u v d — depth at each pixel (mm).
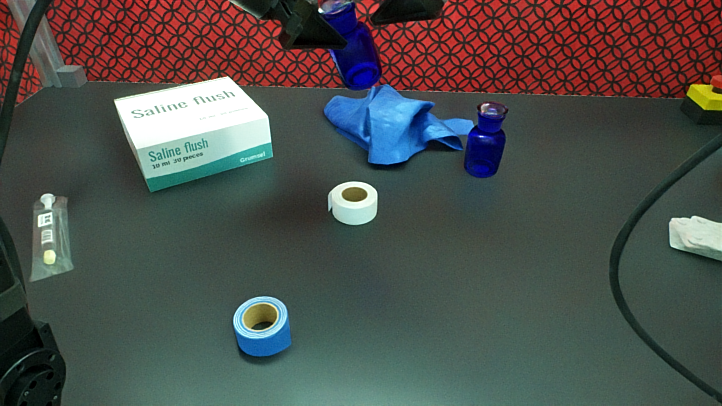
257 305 488
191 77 1005
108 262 577
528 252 595
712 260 585
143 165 666
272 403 431
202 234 619
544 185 715
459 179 726
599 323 506
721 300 533
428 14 444
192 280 553
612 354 475
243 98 782
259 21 923
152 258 583
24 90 944
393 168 750
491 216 653
